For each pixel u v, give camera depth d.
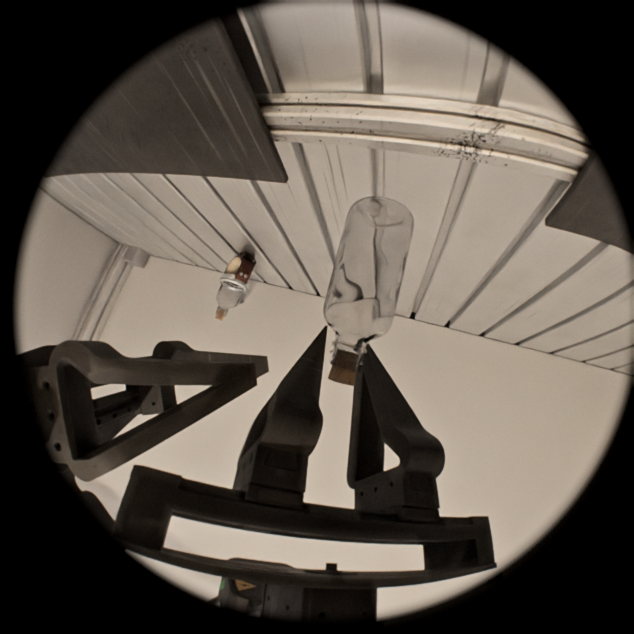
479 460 0.375
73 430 0.087
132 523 0.062
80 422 0.093
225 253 0.444
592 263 0.186
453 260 0.256
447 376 0.421
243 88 0.122
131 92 0.135
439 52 0.101
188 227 0.396
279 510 0.081
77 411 0.093
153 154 0.193
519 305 0.292
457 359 0.426
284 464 0.090
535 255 0.206
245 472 0.094
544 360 0.399
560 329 0.310
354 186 0.205
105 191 0.346
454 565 0.102
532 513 0.334
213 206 0.303
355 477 0.133
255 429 0.125
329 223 0.264
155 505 0.068
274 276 0.477
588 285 0.212
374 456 0.141
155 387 0.167
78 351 0.089
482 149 0.122
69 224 0.485
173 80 0.124
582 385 0.374
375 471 0.139
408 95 0.126
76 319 0.547
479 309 0.338
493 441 0.379
